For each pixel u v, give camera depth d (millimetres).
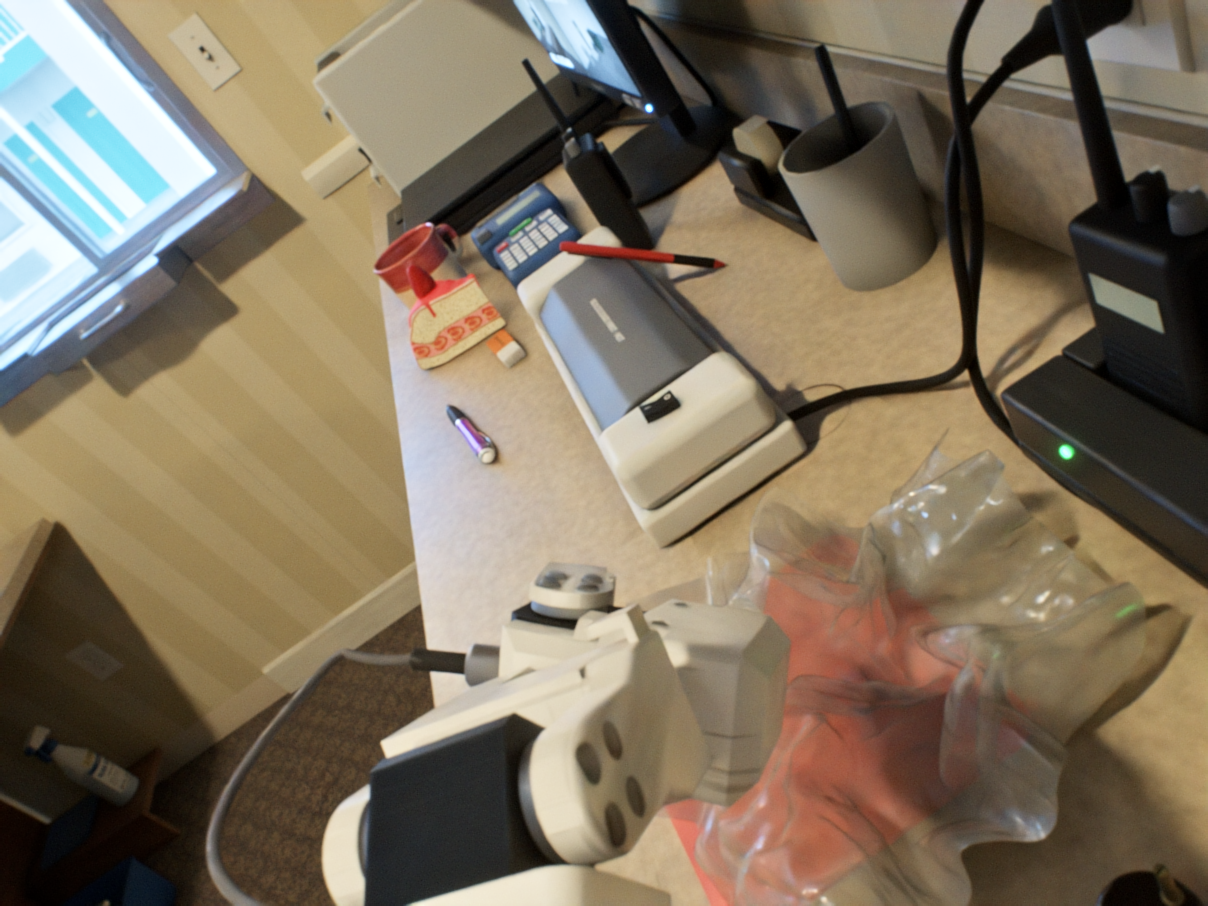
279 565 2192
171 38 1610
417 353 937
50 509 1976
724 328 695
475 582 637
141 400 1912
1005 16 485
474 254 1148
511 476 713
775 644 219
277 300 1885
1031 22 469
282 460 2061
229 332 1891
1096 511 410
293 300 1893
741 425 515
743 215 814
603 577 244
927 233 608
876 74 623
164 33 1608
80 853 2159
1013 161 529
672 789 160
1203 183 398
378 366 2012
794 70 749
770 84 823
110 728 2293
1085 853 318
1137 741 334
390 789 148
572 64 998
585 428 703
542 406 766
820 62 588
